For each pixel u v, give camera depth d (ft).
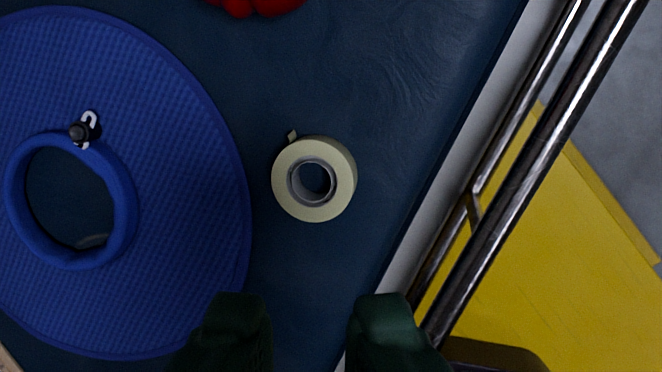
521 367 1.589
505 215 1.060
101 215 1.271
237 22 1.064
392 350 0.427
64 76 1.158
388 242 1.145
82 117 1.136
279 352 1.262
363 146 1.074
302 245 1.169
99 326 1.339
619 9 0.915
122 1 1.109
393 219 1.115
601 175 3.379
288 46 1.053
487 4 0.953
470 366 1.593
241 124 1.123
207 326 0.439
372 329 0.436
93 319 1.338
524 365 1.600
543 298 1.635
